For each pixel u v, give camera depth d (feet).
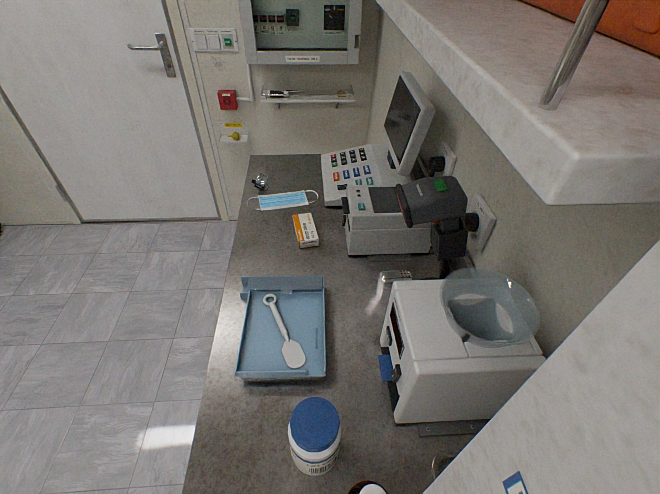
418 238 2.552
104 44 5.188
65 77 5.470
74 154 6.366
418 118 2.573
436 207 1.705
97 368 5.139
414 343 1.476
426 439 1.739
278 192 3.234
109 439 4.463
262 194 3.207
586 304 1.434
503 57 0.496
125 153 6.406
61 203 7.049
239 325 2.193
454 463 0.576
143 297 6.081
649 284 0.238
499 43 0.548
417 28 0.700
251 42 4.846
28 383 4.967
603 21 0.573
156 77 5.538
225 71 5.537
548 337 1.667
